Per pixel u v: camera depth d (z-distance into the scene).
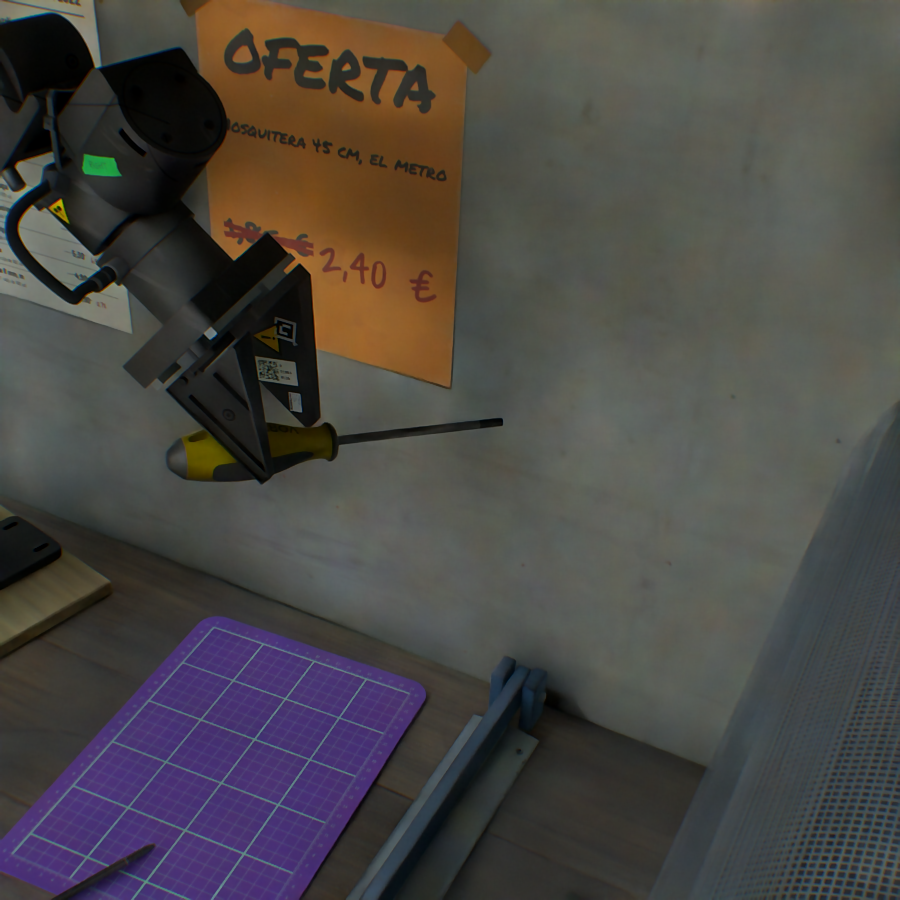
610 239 0.815
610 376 0.868
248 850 0.918
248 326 0.706
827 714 0.468
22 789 0.959
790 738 0.461
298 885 0.895
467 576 1.029
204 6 0.865
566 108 0.783
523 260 0.853
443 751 1.010
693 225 0.784
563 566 0.976
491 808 0.962
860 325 0.767
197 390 0.728
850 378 0.788
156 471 1.142
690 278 0.803
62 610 1.107
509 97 0.797
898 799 0.405
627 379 0.863
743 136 0.741
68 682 1.054
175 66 0.653
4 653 1.073
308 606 1.141
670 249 0.799
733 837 0.430
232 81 0.886
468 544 1.011
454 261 0.878
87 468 1.187
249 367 0.700
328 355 0.977
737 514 0.878
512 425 0.929
